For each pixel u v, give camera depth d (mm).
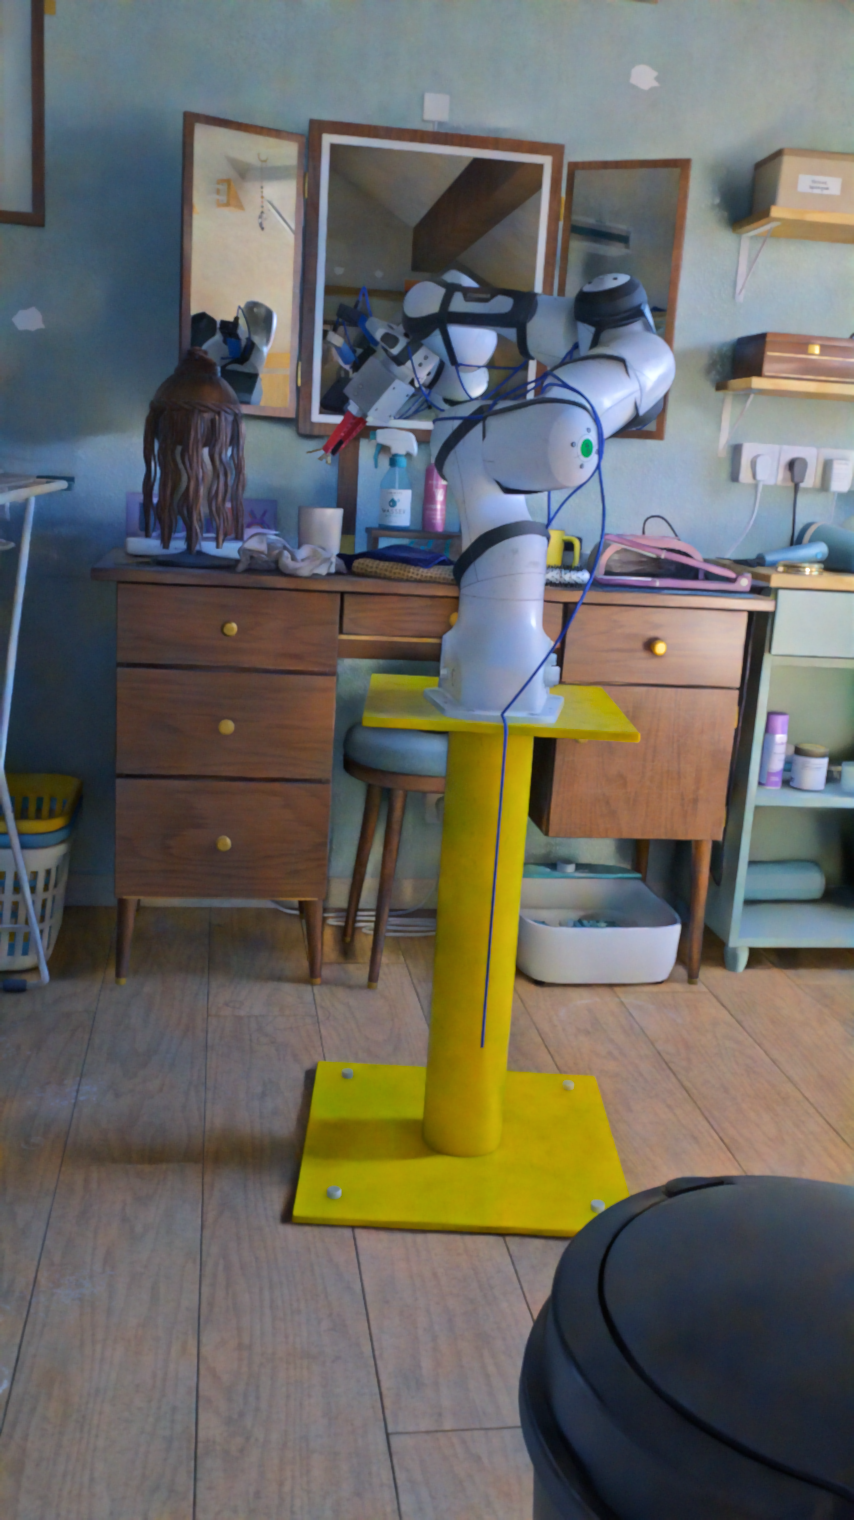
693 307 2715
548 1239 1705
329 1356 1458
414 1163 1843
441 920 1820
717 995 2546
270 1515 1235
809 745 2658
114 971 2482
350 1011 2369
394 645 2735
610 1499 551
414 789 2374
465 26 2529
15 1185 1753
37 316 2540
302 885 2397
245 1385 1405
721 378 2757
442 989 1831
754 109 2641
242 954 2605
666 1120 2040
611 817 2452
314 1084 2057
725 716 2438
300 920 2815
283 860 2381
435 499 2575
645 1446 534
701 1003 2502
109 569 2200
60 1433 1321
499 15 2533
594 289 1841
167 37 2461
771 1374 558
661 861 2993
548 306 2020
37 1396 1370
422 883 2918
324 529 2510
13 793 2672
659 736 2429
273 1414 1365
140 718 2285
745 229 2637
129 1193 1751
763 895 2843
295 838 2375
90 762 2756
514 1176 1825
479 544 1684
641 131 2620
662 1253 643
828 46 2633
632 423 1770
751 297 2727
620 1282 624
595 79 2585
